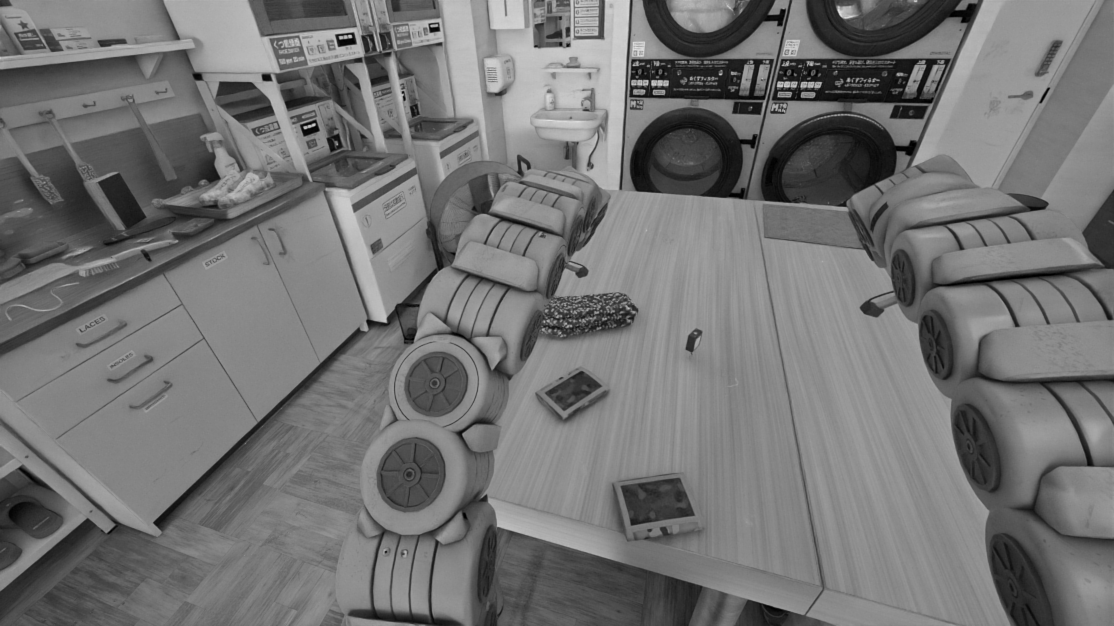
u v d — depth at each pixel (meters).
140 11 1.696
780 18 2.311
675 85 2.653
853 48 2.281
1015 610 0.248
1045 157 2.671
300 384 2.099
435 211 2.420
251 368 1.768
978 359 0.279
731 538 0.704
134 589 1.394
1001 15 2.571
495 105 3.260
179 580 1.412
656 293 1.282
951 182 0.392
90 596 1.381
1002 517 0.253
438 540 0.357
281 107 1.823
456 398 0.378
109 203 1.555
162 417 1.472
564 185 0.546
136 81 1.714
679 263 1.419
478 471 0.396
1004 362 0.262
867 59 2.329
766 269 1.372
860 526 0.712
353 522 0.377
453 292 0.419
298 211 1.879
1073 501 0.219
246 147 2.020
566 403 0.919
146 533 1.542
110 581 1.416
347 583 0.353
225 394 1.676
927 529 0.705
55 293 1.258
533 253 0.443
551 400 0.928
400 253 2.438
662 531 0.700
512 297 0.418
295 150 1.926
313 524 1.549
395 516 0.356
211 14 1.698
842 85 2.420
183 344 1.504
